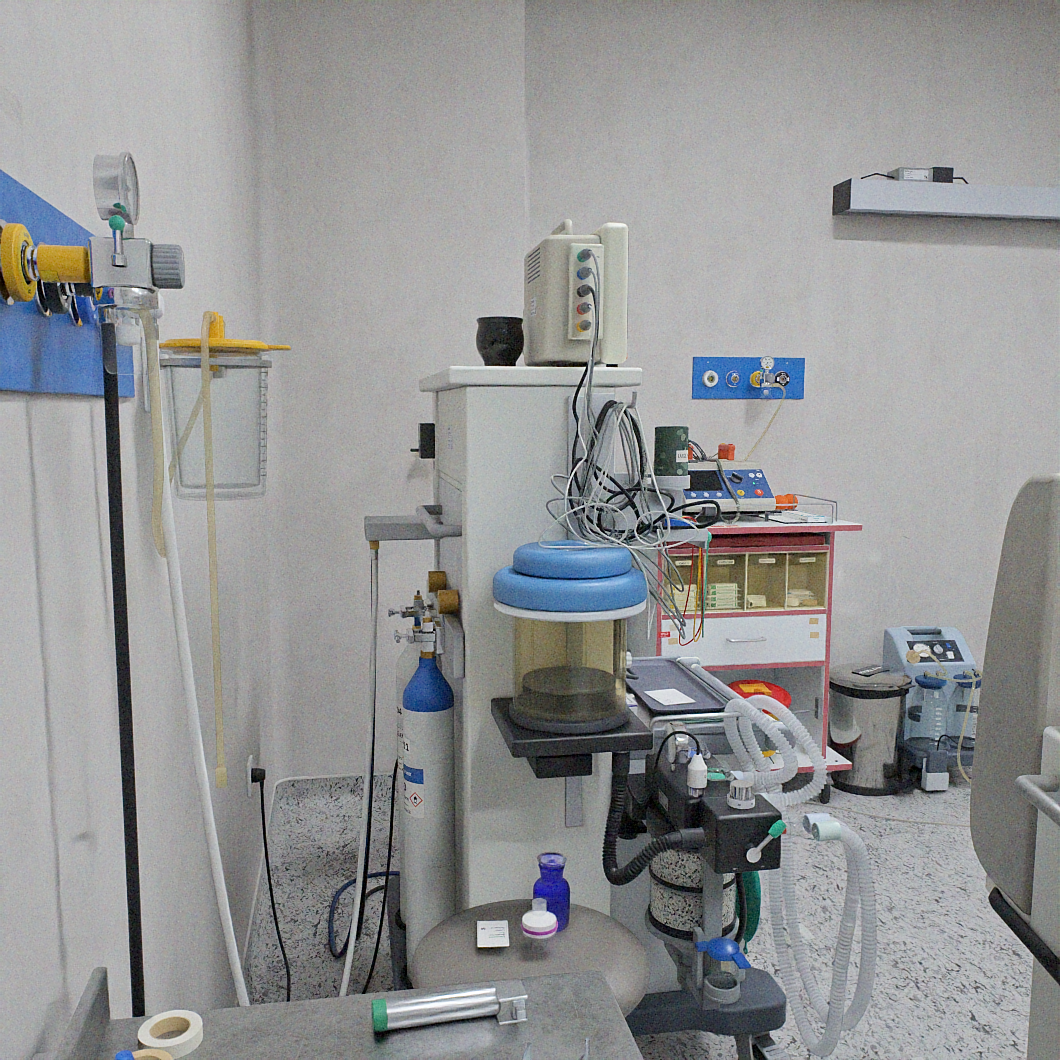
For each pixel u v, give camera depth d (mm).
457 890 2137
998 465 4156
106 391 888
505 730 1637
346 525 3471
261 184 3267
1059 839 1311
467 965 1453
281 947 2577
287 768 3537
